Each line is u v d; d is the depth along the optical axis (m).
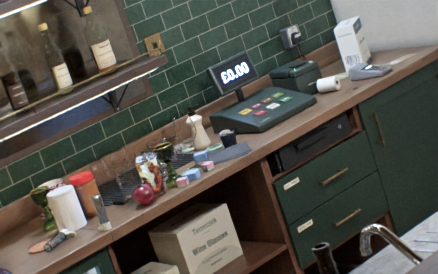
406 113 4.715
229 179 4.409
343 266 4.851
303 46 5.127
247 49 4.918
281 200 4.258
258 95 4.627
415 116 4.750
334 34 5.252
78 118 4.374
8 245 3.975
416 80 4.746
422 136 4.775
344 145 4.472
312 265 5.051
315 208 4.379
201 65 4.758
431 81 4.817
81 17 4.390
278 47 5.032
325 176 4.404
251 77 4.629
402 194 4.691
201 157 4.232
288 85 4.705
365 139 4.548
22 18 4.228
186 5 4.714
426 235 2.767
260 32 4.967
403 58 4.804
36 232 4.021
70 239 3.786
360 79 4.690
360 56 4.861
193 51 4.733
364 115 4.546
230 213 4.496
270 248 4.308
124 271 4.480
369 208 4.555
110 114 4.466
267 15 4.994
